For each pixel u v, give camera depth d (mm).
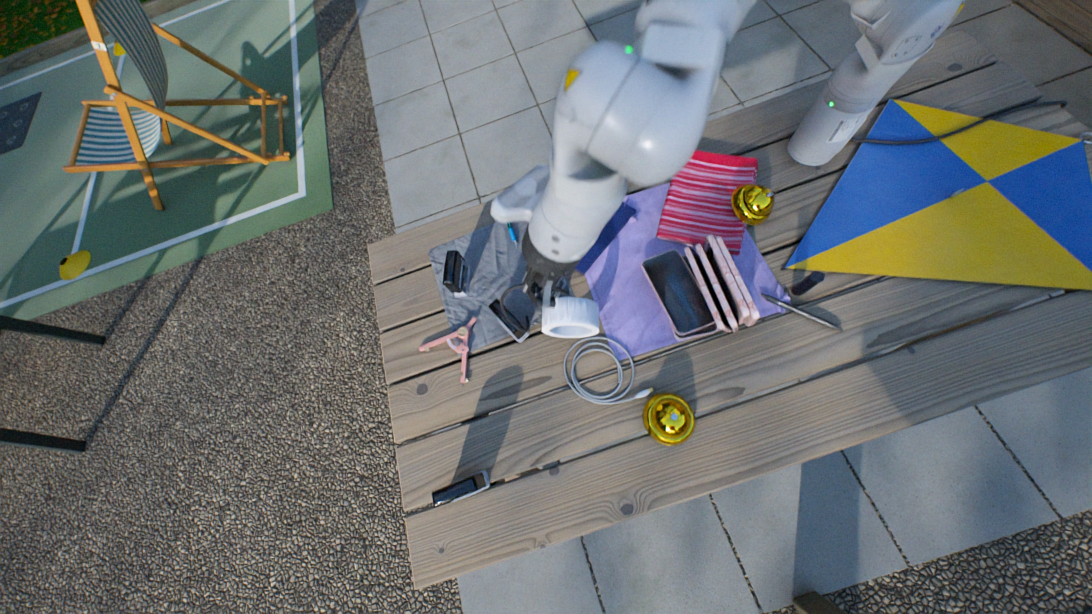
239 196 2129
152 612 1392
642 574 1199
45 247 2234
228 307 1859
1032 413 1192
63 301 2046
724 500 1236
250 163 2218
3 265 2234
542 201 366
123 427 1703
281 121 2259
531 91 2077
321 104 2315
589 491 643
